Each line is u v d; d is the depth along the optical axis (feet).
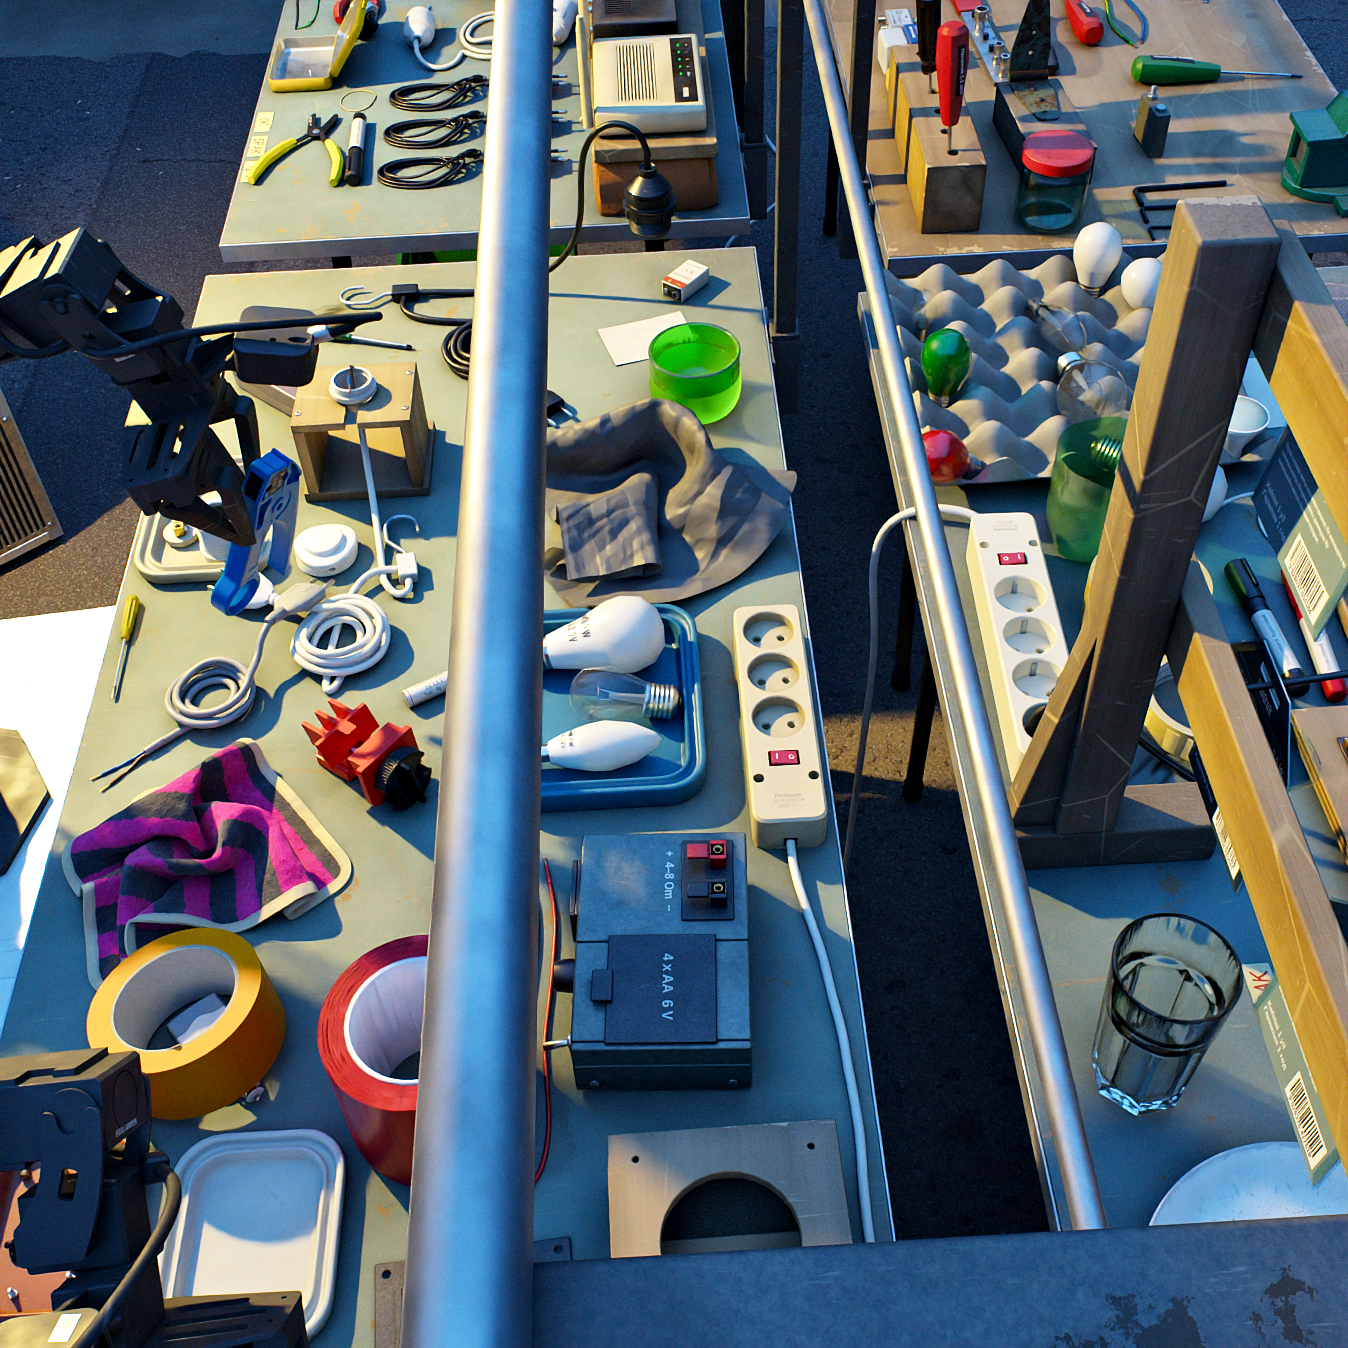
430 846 3.681
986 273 4.993
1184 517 2.796
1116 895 3.533
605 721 3.774
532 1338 0.650
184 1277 3.002
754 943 3.477
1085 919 3.493
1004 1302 0.654
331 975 3.454
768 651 3.919
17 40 11.836
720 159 5.772
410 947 3.101
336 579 4.294
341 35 6.395
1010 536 4.136
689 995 3.175
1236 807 2.723
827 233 9.723
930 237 5.387
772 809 3.588
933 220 5.364
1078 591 4.179
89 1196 2.215
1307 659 3.993
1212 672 2.821
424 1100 0.678
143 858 3.485
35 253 3.121
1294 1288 0.655
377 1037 3.164
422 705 3.977
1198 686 2.884
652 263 5.274
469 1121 0.660
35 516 7.846
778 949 3.465
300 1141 3.166
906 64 5.687
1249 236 2.388
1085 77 6.100
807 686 3.836
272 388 4.736
